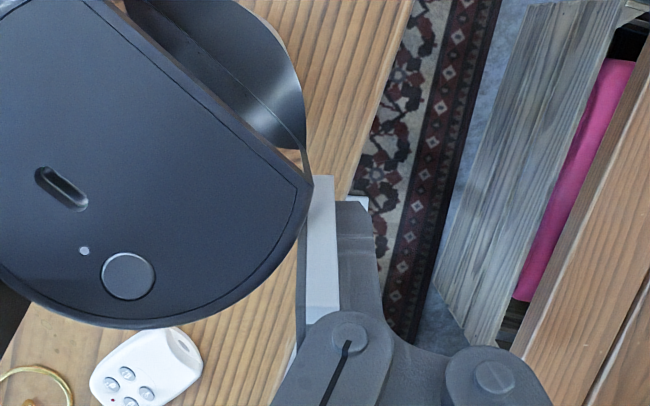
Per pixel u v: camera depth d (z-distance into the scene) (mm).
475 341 856
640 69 576
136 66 86
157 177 91
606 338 641
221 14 124
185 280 96
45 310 323
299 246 96
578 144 809
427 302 1097
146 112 88
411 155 1008
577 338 639
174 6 121
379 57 294
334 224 100
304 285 89
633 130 574
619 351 646
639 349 647
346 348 76
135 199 91
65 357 332
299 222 94
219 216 93
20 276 94
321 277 90
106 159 89
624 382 659
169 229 93
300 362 76
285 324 334
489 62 974
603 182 589
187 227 93
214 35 125
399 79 969
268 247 95
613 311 632
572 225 618
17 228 92
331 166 308
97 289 95
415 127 994
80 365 334
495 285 835
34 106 86
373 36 290
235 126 89
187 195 92
